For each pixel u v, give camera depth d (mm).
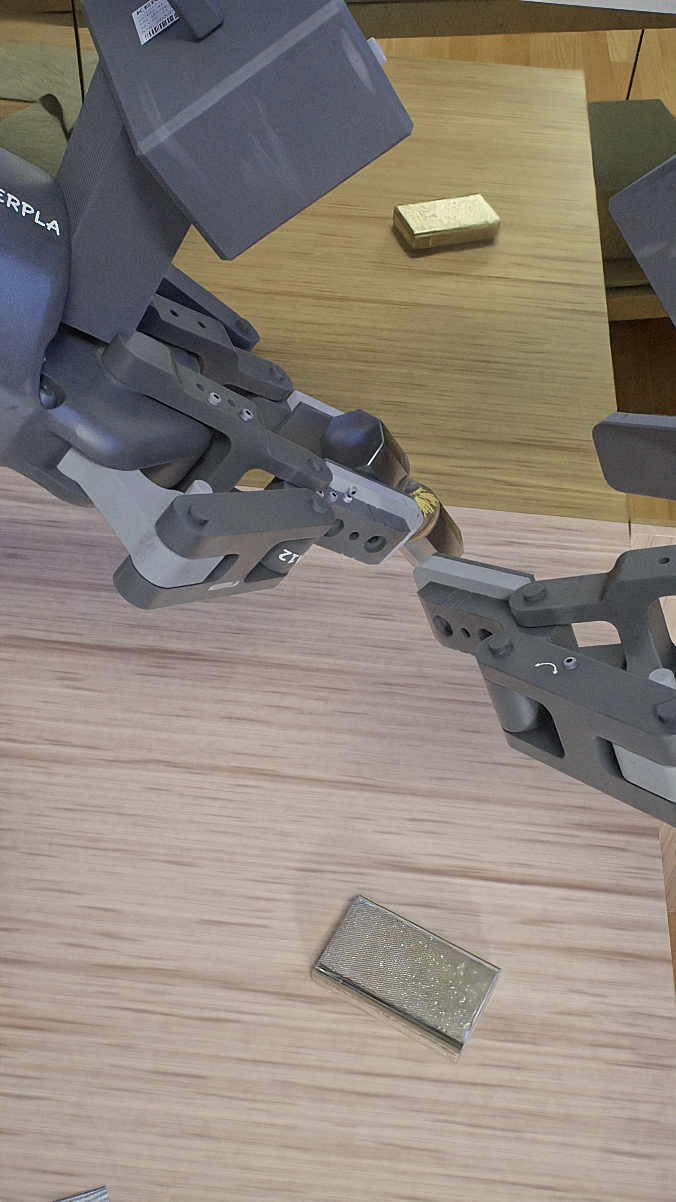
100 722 606
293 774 591
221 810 576
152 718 609
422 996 504
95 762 590
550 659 254
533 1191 471
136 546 266
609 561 696
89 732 601
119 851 559
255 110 227
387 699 624
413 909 547
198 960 526
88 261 264
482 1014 516
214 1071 495
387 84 232
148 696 618
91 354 283
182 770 589
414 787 589
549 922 546
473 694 628
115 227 259
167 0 226
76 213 259
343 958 513
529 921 546
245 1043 503
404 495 346
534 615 273
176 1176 468
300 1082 494
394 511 342
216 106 225
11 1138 474
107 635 643
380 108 234
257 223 245
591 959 535
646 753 229
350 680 630
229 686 624
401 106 237
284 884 552
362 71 228
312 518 297
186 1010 511
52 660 630
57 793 578
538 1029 513
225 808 577
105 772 587
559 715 248
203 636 645
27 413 257
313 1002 516
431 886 555
